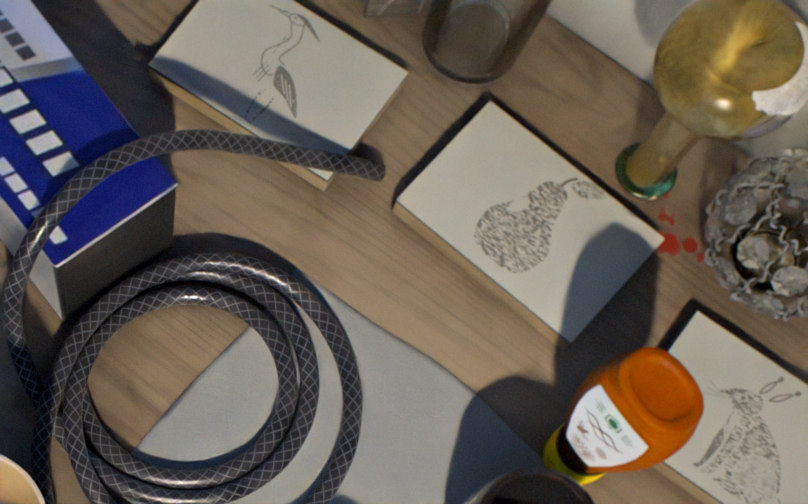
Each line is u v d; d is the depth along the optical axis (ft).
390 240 2.891
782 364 2.813
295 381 2.776
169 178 2.574
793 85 2.395
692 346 2.760
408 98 2.973
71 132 2.600
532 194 2.849
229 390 2.809
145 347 2.837
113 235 2.584
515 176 2.857
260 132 2.889
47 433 2.694
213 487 2.728
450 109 2.965
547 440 2.770
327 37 2.943
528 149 2.872
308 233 2.897
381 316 2.849
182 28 2.952
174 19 3.027
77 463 2.696
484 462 2.766
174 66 2.929
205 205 2.915
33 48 2.645
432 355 2.826
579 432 2.548
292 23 2.955
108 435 2.758
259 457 2.734
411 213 2.845
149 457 2.776
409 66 2.992
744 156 2.929
